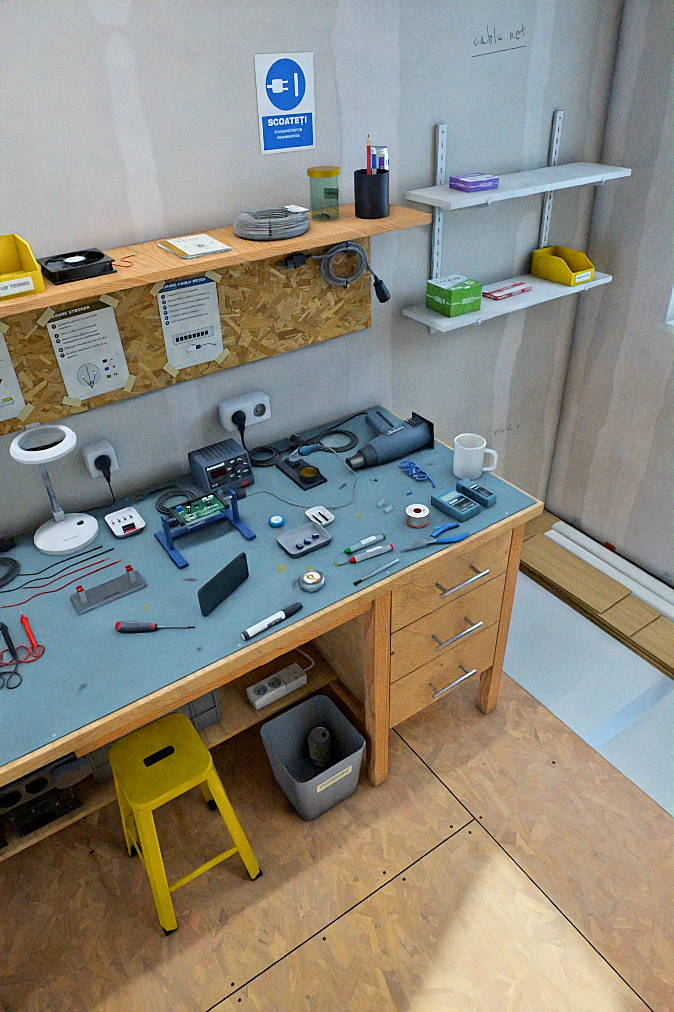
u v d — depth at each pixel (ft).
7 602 4.739
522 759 6.538
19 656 4.321
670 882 5.524
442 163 6.024
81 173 4.491
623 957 5.084
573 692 7.155
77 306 4.820
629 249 7.280
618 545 8.888
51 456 4.415
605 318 7.845
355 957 5.173
